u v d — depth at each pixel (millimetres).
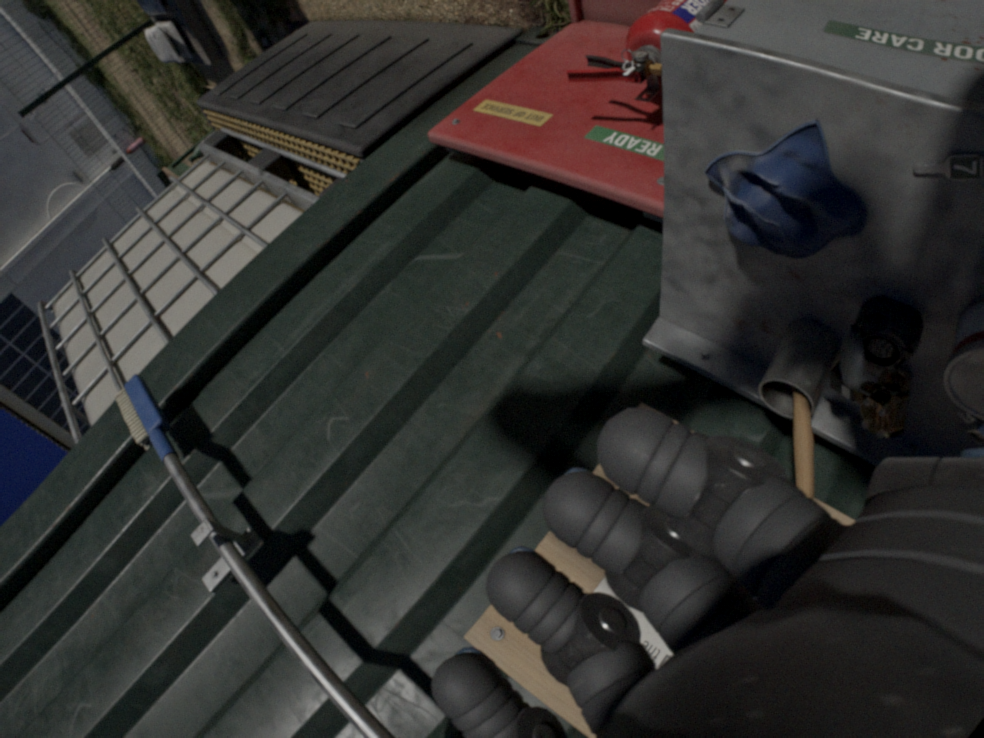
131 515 822
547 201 1044
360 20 2135
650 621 105
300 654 526
